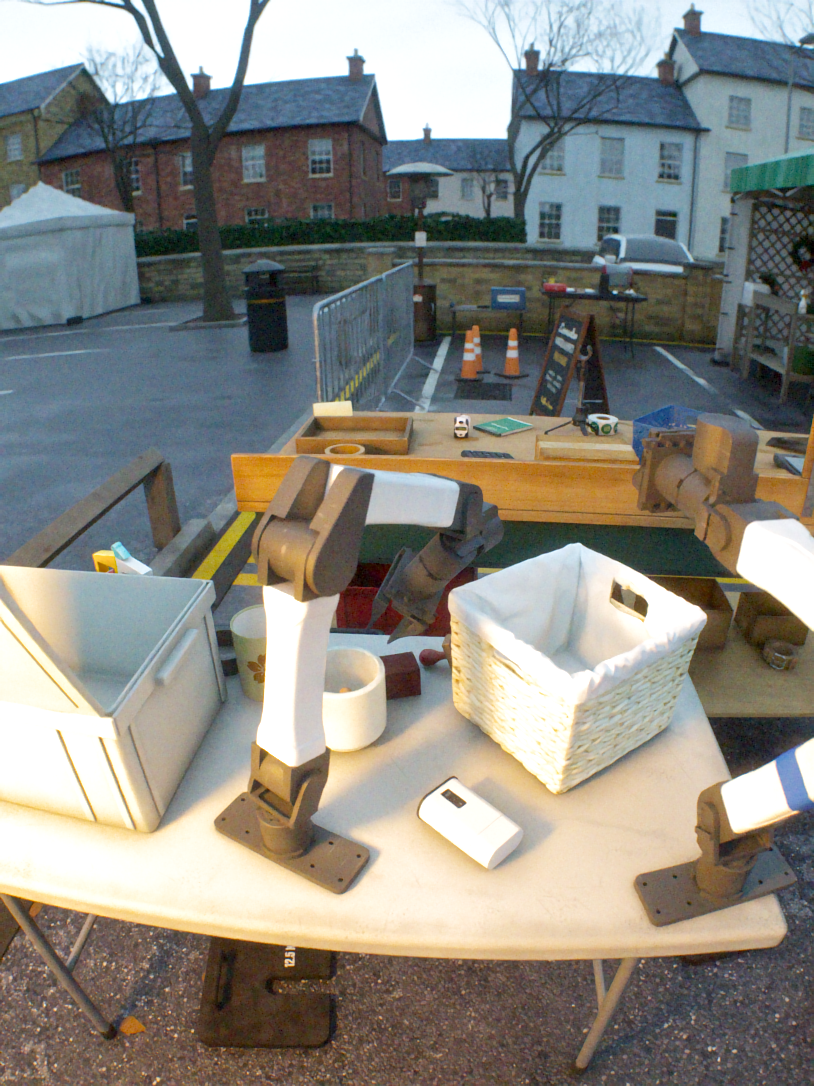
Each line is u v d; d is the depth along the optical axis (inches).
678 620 34.23
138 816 29.78
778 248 262.80
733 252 266.49
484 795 33.28
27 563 79.01
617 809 32.01
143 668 29.59
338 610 74.22
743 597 78.19
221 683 38.89
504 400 217.62
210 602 36.74
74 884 27.38
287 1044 44.32
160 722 31.33
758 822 22.92
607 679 29.41
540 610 39.78
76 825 30.61
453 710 39.35
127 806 29.53
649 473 29.57
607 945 25.34
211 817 31.74
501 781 34.13
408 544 59.86
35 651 21.91
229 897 27.51
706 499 25.94
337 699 33.72
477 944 25.73
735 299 276.80
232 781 34.05
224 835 30.74
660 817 31.32
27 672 23.46
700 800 26.67
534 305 333.93
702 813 26.08
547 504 55.17
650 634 36.08
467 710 38.11
